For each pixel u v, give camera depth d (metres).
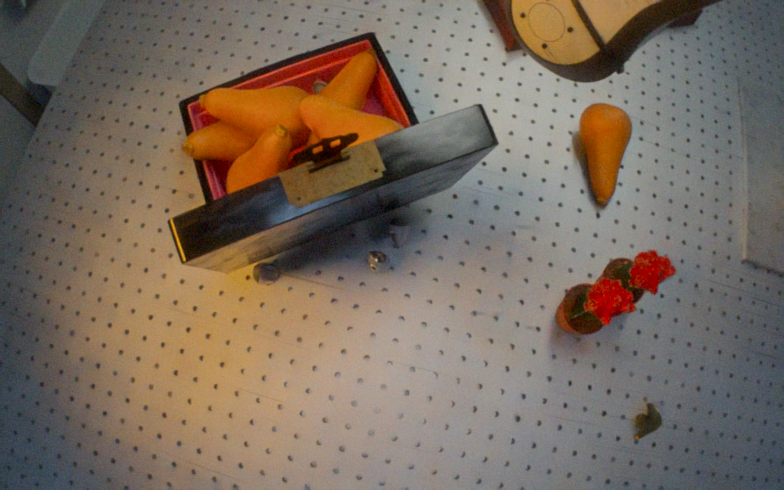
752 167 0.643
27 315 0.592
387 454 0.561
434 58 0.683
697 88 0.684
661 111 0.671
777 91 0.692
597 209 0.633
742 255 0.618
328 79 0.646
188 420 0.566
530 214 0.630
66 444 0.553
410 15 0.701
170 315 0.595
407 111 0.581
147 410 0.567
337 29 0.694
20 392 0.566
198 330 0.592
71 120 0.660
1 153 1.075
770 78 0.698
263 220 0.367
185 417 0.567
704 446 0.559
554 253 0.618
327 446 0.562
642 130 0.662
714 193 0.642
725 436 0.561
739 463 0.551
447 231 0.623
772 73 0.701
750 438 0.559
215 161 0.628
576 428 0.568
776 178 0.640
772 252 0.612
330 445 0.563
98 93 0.671
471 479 0.554
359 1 0.707
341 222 0.492
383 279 0.609
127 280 0.605
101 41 0.694
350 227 0.623
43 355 0.579
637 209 0.636
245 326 0.594
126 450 0.555
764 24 0.729
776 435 0.559
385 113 0.650
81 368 0.577
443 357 0.588
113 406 0.567
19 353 0.584
